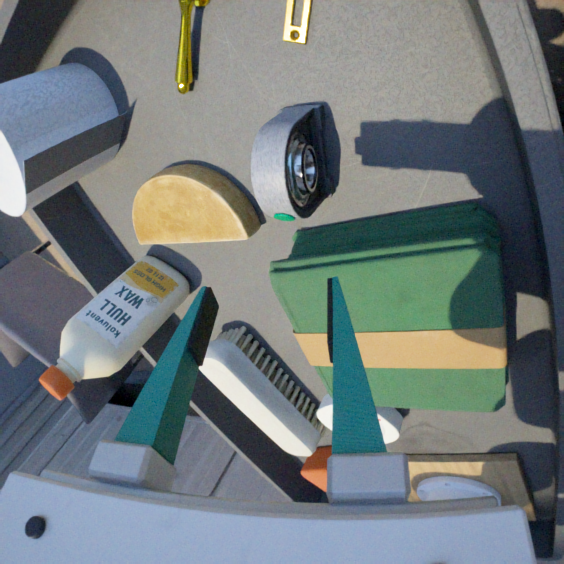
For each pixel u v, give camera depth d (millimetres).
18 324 1459
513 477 382
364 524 67
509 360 296
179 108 277
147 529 73
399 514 68
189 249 385
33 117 235
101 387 1826
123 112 302
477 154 207
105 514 76
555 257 163
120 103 297
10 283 1583
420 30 176
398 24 179
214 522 72
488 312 210
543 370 285
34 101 236
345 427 93
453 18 164
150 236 350
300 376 450
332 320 124
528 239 225
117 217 404
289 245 324
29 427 2689
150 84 272
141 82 274
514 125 169
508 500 421
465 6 157
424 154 223
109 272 425
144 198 321
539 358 280
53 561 68
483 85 180
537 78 120
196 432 1777
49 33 259
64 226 386
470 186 222
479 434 379
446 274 208
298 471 642
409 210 254
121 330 341
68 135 264
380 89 209
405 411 408
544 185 146
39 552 70
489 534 59
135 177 350
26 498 81
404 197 249
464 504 73
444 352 245
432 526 63
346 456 85
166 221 327
